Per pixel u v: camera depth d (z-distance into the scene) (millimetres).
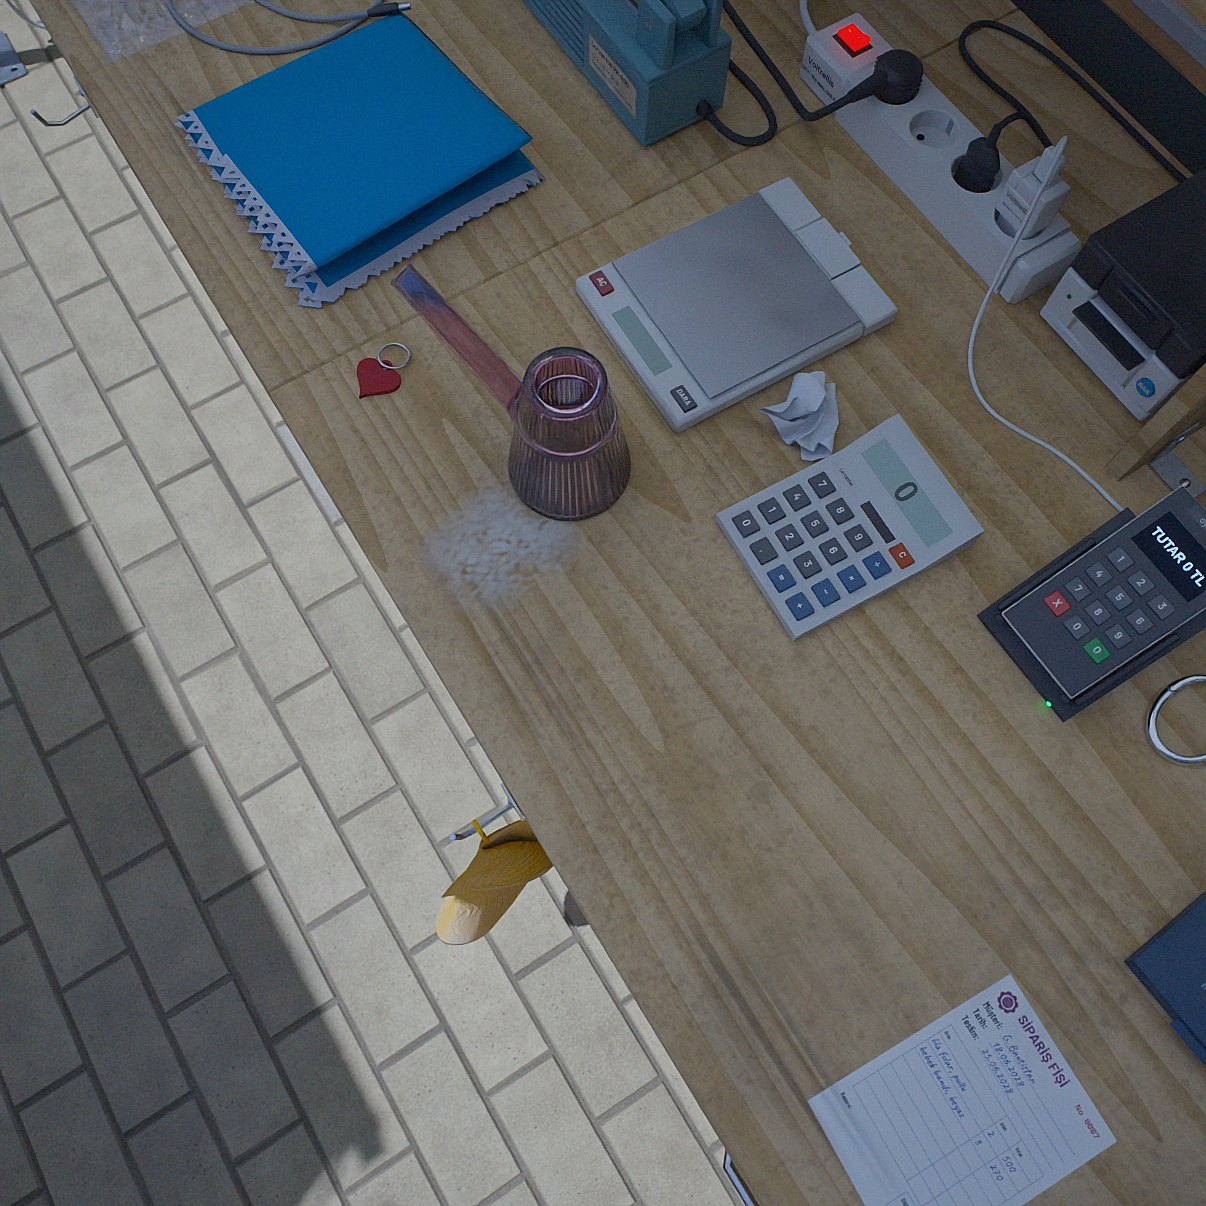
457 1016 1324
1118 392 773
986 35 910
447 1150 1270
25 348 1668
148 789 1427
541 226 834
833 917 649
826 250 805
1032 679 698
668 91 815
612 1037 1316
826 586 711
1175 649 713
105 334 1678
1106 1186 598
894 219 839
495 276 818
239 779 1428
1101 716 696
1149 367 735
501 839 834
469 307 806
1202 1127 609
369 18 911
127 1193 1251
